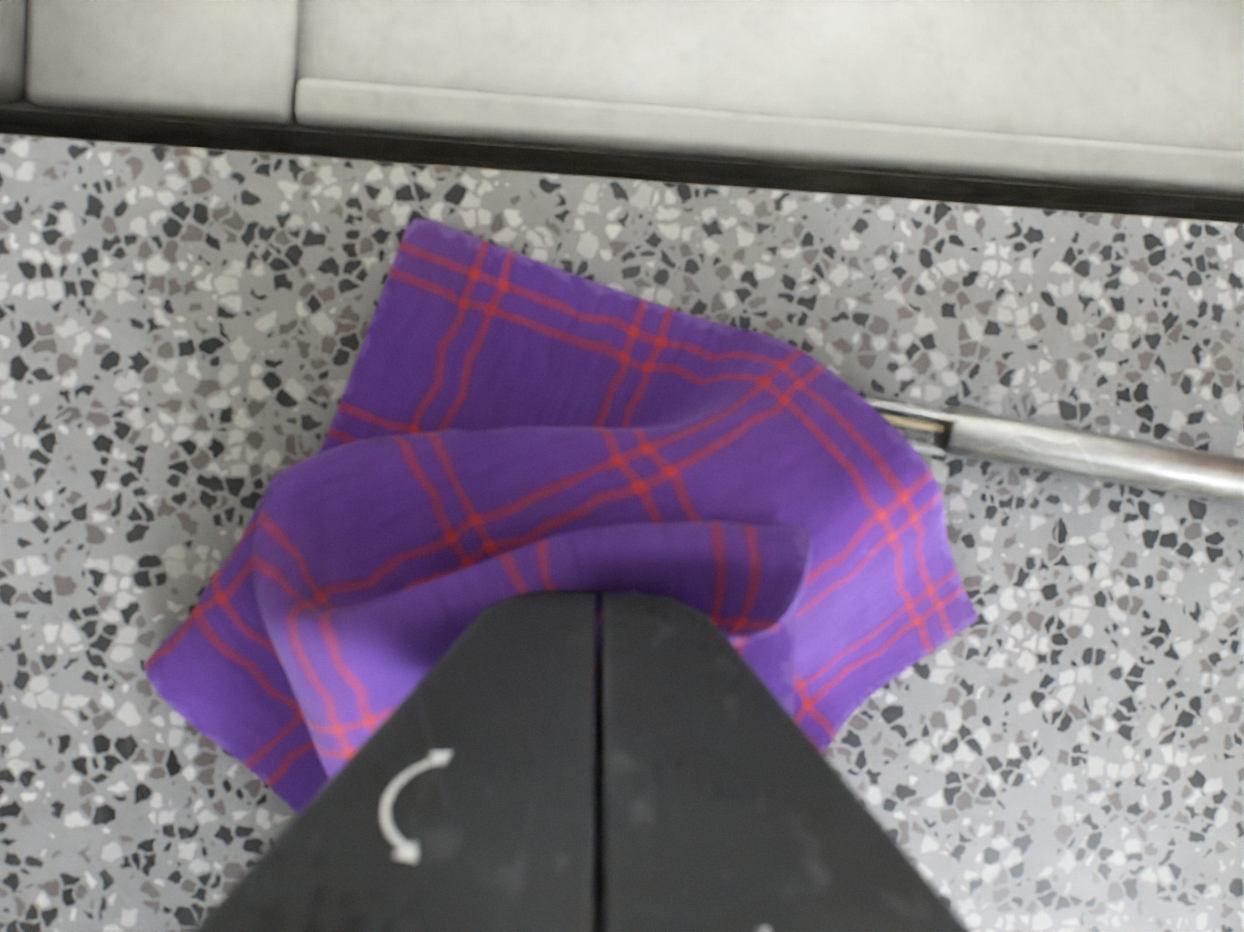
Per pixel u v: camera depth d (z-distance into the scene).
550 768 0.093
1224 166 0.212
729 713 0.103
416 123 0.197
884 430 0.142
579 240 0.161
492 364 0.159
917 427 0.157
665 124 0.201
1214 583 0.173
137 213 0.155
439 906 0.076
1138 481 0.158
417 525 0.140
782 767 0.095
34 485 0.155
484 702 0.102
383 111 0.196
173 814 0.158
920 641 0.166
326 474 0.139
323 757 0.134
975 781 0.170
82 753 0.156
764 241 0.164
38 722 0.156
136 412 0.156
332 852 0.081
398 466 0.141
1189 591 0.172
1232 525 0.173
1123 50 0.216
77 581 0.156
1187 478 0.157
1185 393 0.171
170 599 0.157
